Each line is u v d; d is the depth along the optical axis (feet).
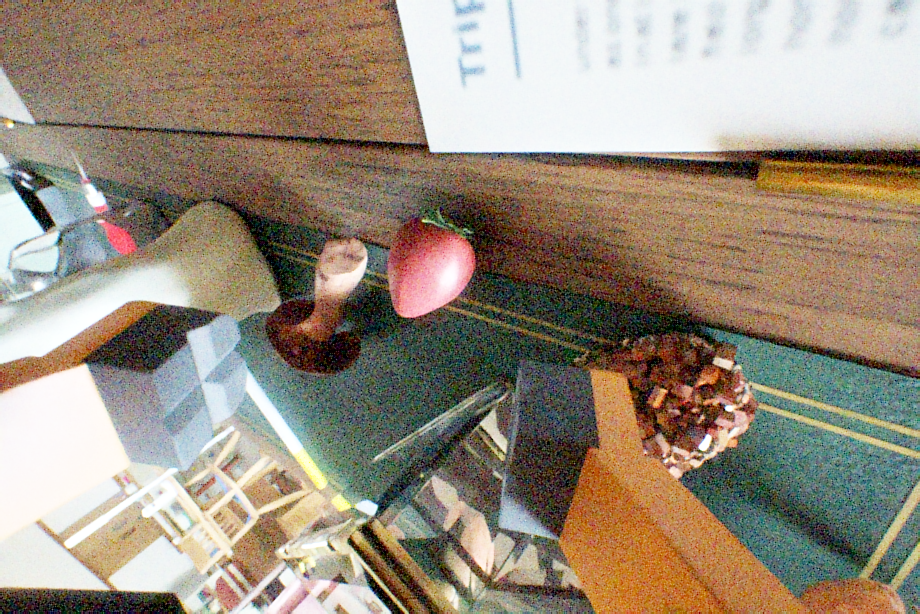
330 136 0.480
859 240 0.253
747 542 0.419
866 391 0.289
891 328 0.265
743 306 0.310
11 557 13.837
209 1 0.485
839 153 0.238
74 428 0.193
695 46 0.250
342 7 0.384
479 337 0.502
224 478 8.337
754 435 0.356
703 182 0.285
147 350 0.198
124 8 0.598
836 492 0.339
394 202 0.473
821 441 0.325
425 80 0.368
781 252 0.279
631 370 0.346
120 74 0.707
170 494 7.763
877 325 0.269
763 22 0.228
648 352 0.339
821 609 0.347
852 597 0.344
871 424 0.298
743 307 0.311
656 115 0.279
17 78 1.042
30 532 14.052
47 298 0.566
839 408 0.305
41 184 1.351
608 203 0.331
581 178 0.333
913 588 0.341
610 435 0.178
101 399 0.197
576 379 0.207
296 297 0.738
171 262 0.637
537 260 0.398
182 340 0.206
